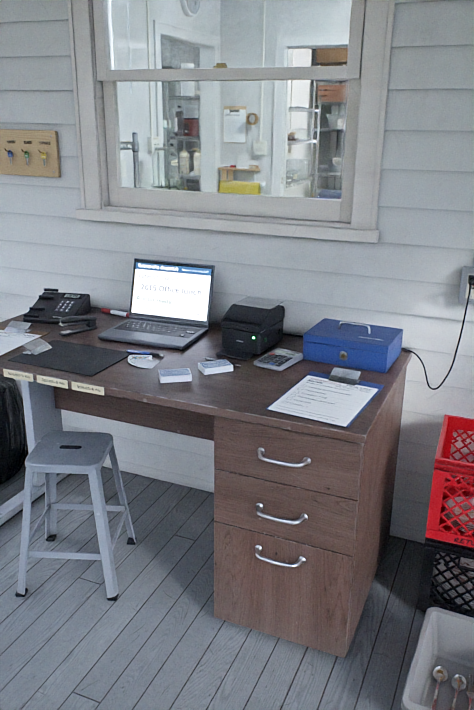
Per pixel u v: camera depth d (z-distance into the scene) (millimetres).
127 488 2774
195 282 2378
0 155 2622
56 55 2409
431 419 2286
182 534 2472
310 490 1748
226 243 2381
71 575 2245
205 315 2371
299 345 2251
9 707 1746
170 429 2520
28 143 2553
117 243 2557
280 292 2354
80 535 2460
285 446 1735
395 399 2071
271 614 1929
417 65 1964
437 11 1904
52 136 2502
